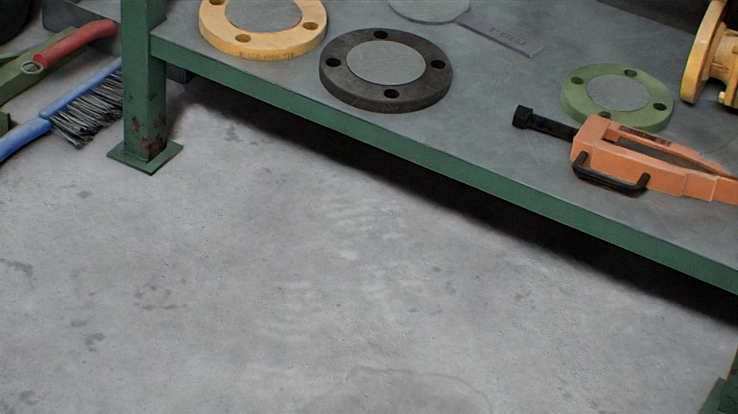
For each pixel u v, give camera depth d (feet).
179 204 5.874
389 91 5.378
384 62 5.494
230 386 5.122
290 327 5.375
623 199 5.057
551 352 5.378
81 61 6.606
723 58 5.367
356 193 6.017
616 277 5.734
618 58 5.758
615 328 5.505
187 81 6.531
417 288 5.594
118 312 5.366
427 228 5.878
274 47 5.525
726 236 4.943
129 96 5.883
